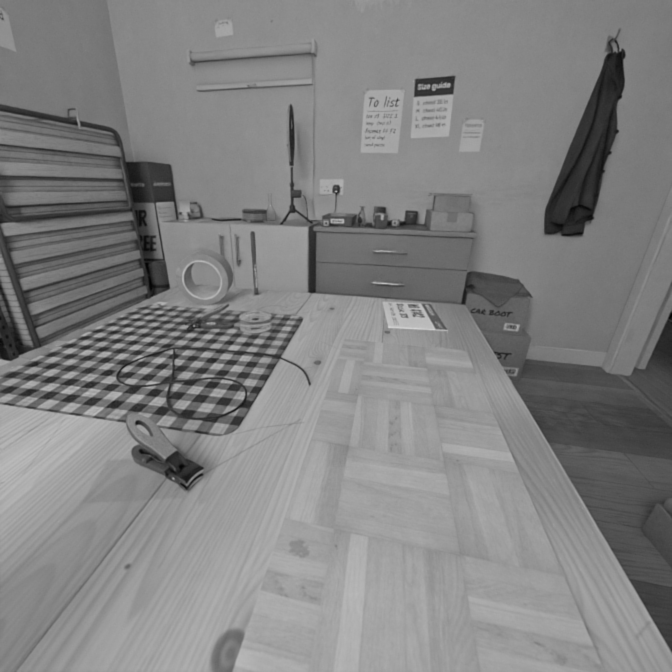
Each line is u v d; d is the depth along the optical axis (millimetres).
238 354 496
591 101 1502
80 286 1539
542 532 240
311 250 1848
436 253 1642
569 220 1735
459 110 1714
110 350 504
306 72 1779
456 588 206
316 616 192
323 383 429
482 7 1539
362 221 1740
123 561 222
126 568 217
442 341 552
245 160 2042
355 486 277
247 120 1952
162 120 2055
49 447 318
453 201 1586
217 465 300
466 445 323
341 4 1648
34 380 423
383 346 525
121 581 210
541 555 225
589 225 1784
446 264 1652
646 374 1962
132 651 178
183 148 2095
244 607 198
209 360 478
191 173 2146
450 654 176
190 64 1900
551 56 1553
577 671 169
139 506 261
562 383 1860
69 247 1447
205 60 1839
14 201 1213
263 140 1976
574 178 1589
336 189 1961
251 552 229
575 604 198
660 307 1879
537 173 1746
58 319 1436
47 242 1366
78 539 235
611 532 1042
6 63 1419
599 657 177
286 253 1796
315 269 2000
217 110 1966
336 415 364
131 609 196
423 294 1734
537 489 279
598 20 1469
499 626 188
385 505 261
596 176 1568
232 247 1850
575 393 1769
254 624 188
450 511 256
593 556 227
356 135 1861
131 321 613
